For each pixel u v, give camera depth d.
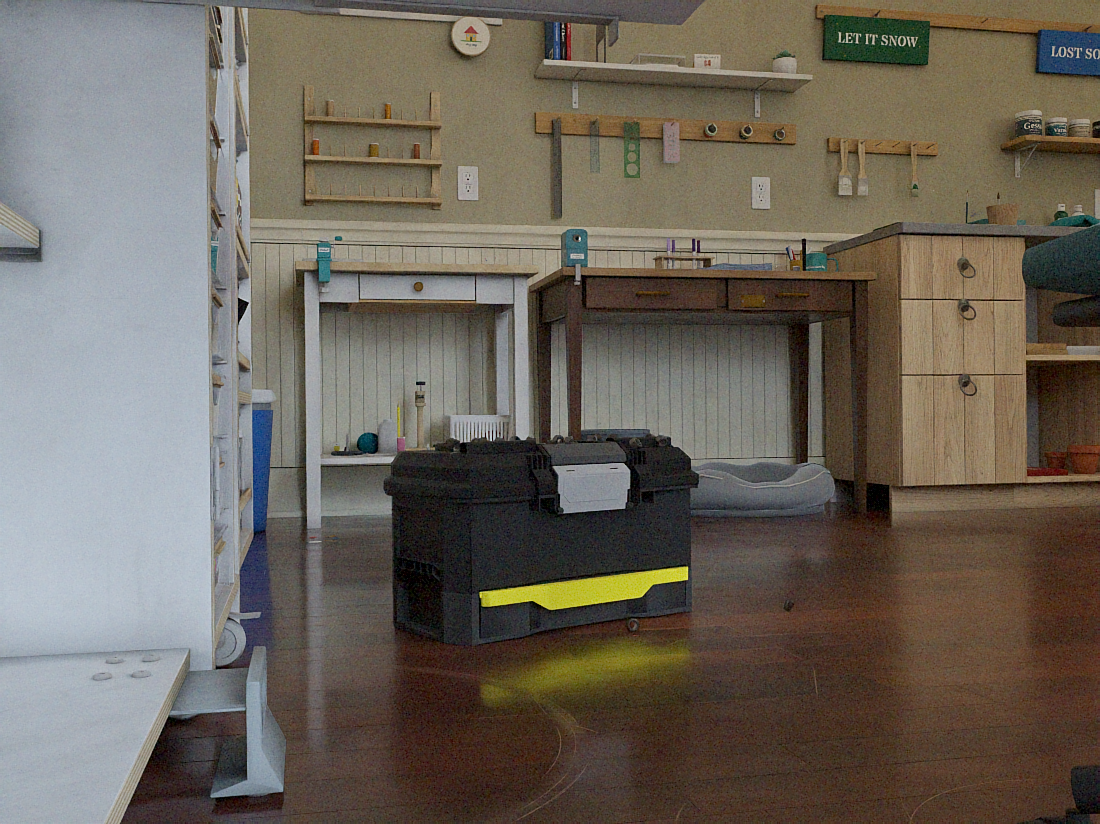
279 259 3.591
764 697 1.280
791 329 3.963
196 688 1.012
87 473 1.069
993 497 3.590
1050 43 4.143
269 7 1.098
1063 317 0.774
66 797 0.664
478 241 3.712
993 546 2.638
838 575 2.207
